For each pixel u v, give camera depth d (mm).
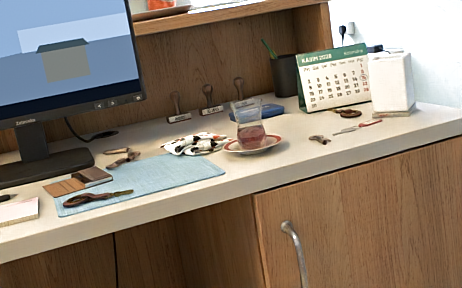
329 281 1028
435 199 1080
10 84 1157
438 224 1091
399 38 2932
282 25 1654
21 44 1152
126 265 1605
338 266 1029
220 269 1264
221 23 1592
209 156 1098
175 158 1114
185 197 913
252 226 993
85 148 1279
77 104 1204
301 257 949
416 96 2908
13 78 1157
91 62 1198
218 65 1607
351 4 3266
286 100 1514
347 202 1015
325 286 1026
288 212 979
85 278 1571
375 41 3131
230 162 1035
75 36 1181
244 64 1633
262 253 985
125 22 1207
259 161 1011
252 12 1433
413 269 1087
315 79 1316
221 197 933
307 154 1005
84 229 866
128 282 1614
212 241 1275
